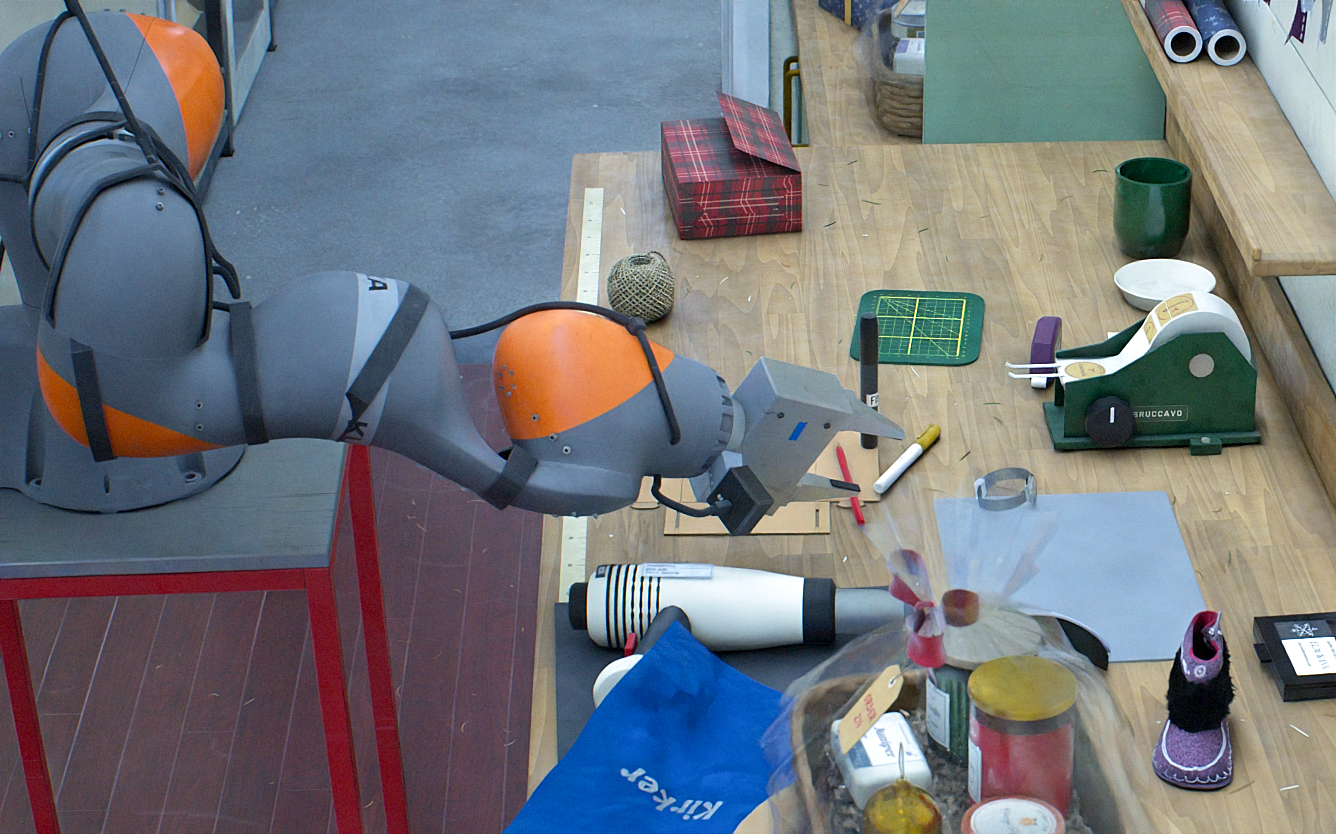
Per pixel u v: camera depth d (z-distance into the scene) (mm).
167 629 3945
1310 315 2768
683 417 2256
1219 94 2793
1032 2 3446
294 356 2084
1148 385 2666
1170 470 2652
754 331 2878
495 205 5479
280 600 4048
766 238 3101
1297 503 2607
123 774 3596
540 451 2196
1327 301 2692
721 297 2950
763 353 2832
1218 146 2660
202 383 2072
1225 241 3080
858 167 3309
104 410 2038
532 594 4121
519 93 6068
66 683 3786
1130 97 3526
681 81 6181
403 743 3731
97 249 1989
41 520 2419
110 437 2059
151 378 2038
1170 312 2668
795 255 3062
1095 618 2391
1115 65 3503
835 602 2288
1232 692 2201
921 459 2642
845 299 2963
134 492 2445
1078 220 3197
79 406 2034
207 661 3876
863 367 2612
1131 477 2635
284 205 5428
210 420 2080
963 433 2696
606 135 5857
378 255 5226
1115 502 2583
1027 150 3389
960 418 2725
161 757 3642
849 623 2289
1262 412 2776
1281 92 2769
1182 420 2689
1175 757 2174
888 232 3135
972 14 3438
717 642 2271
